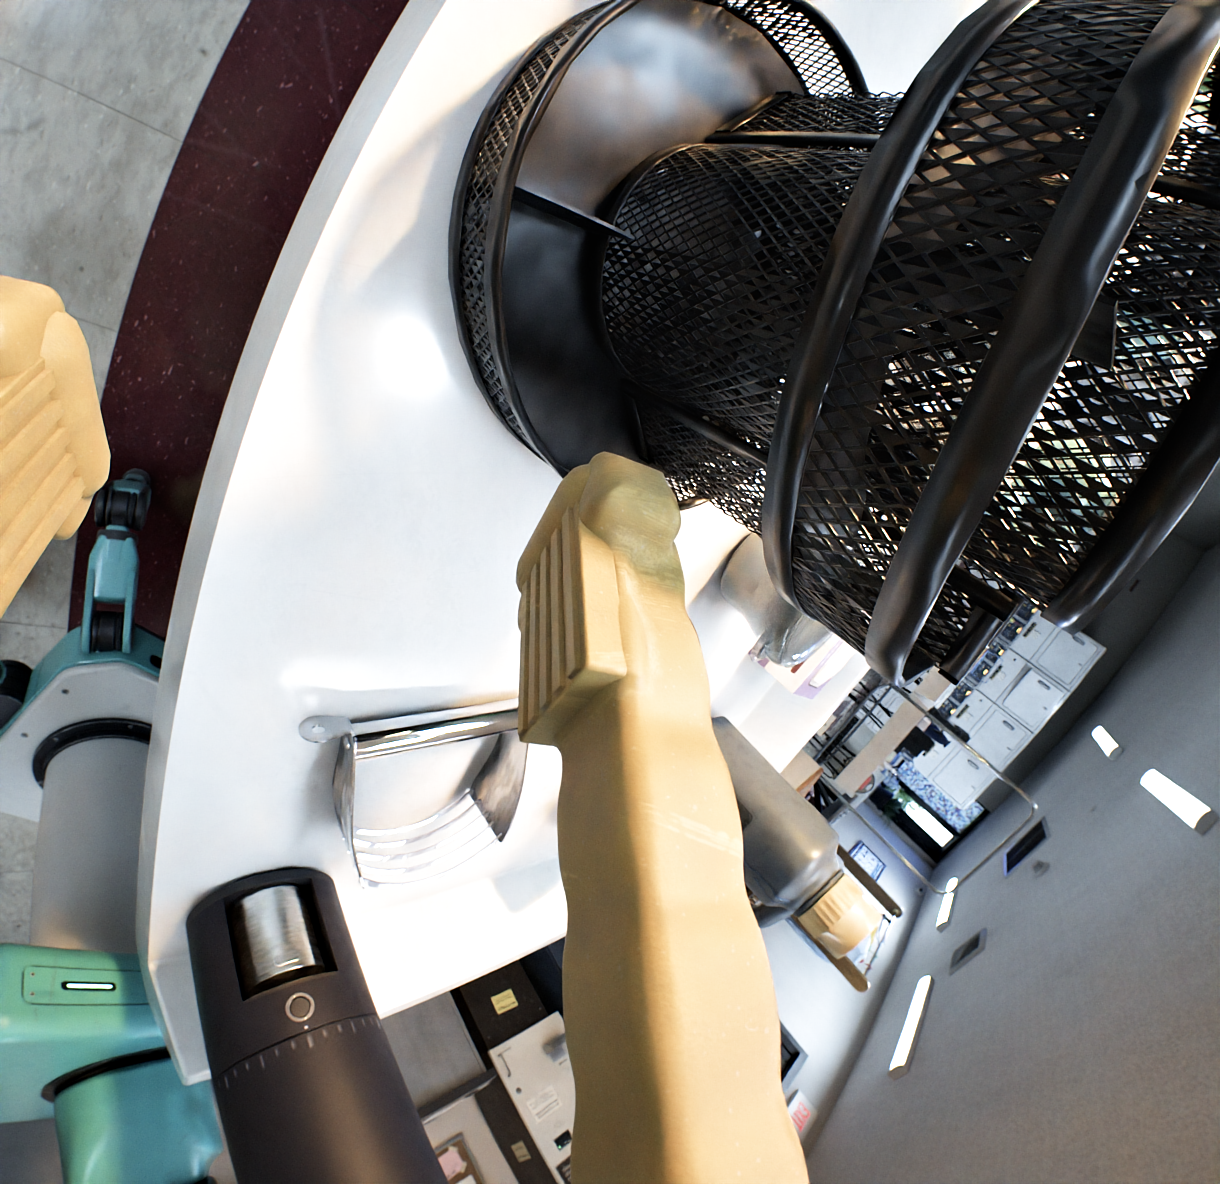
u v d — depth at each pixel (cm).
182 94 50.3
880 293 9.0
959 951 329.1
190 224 60.5
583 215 14.9
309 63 56.6
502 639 30.4
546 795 47.4
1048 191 5.1
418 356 18.2
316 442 17.8
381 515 21.1
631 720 5.9
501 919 50.5
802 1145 231.4
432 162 14.5
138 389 68.3
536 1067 194.8
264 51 52.6
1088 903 227.0
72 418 5.5
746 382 14.9
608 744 5.8
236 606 19.3
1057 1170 97.5
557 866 59.3
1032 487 9.0
